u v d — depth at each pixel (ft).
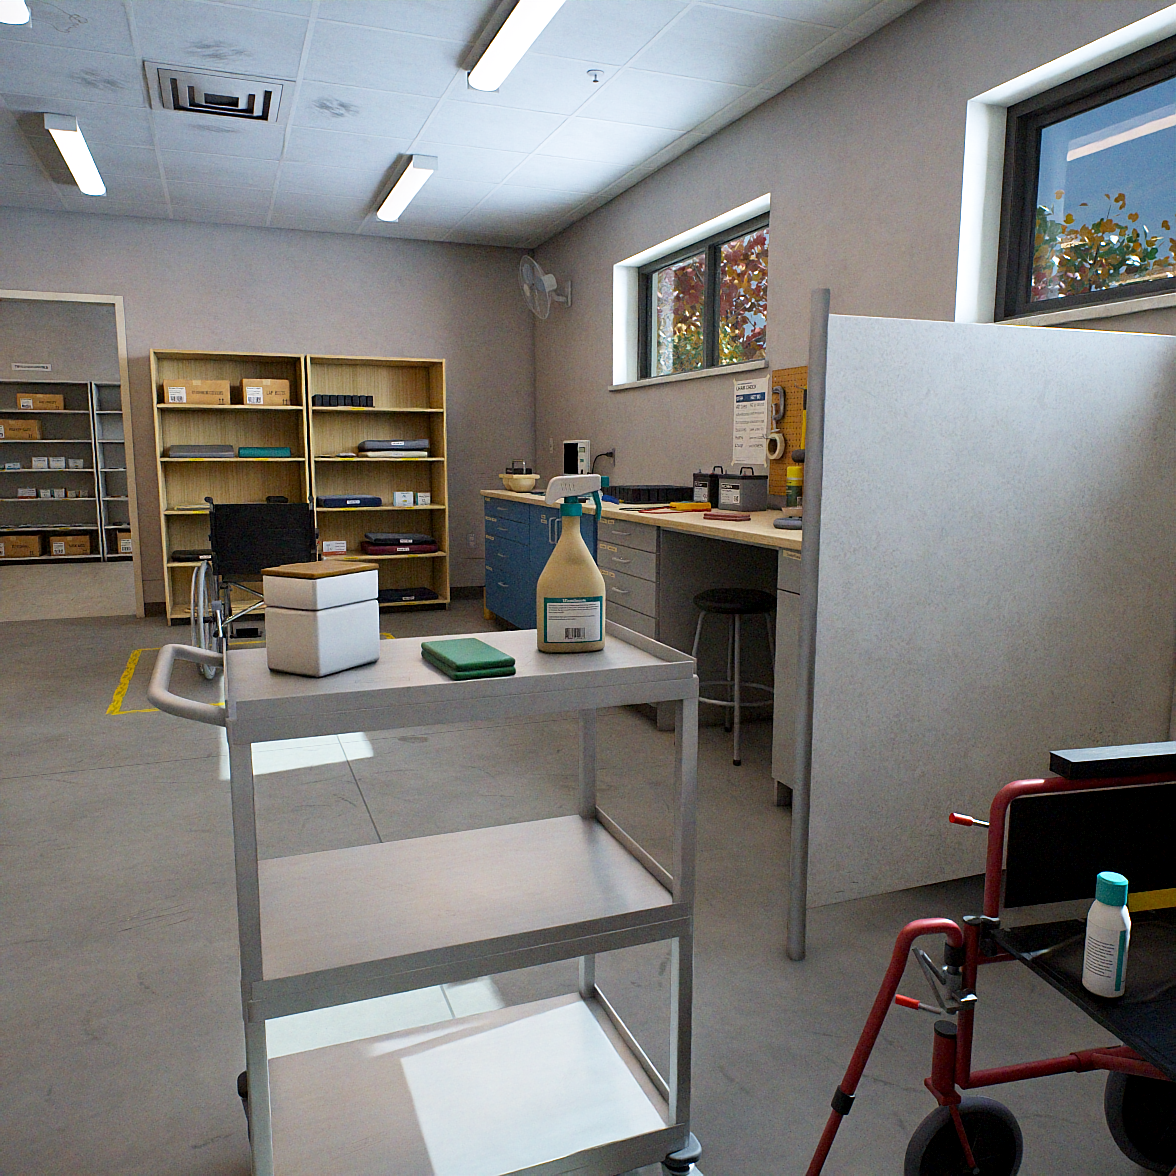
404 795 10.586
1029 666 7.626
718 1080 5.806
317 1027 6.332
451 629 20.384
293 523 15.958
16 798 10.474
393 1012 6.502
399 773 11.305
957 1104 4.658
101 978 6.913
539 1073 5.033
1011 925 7.710
